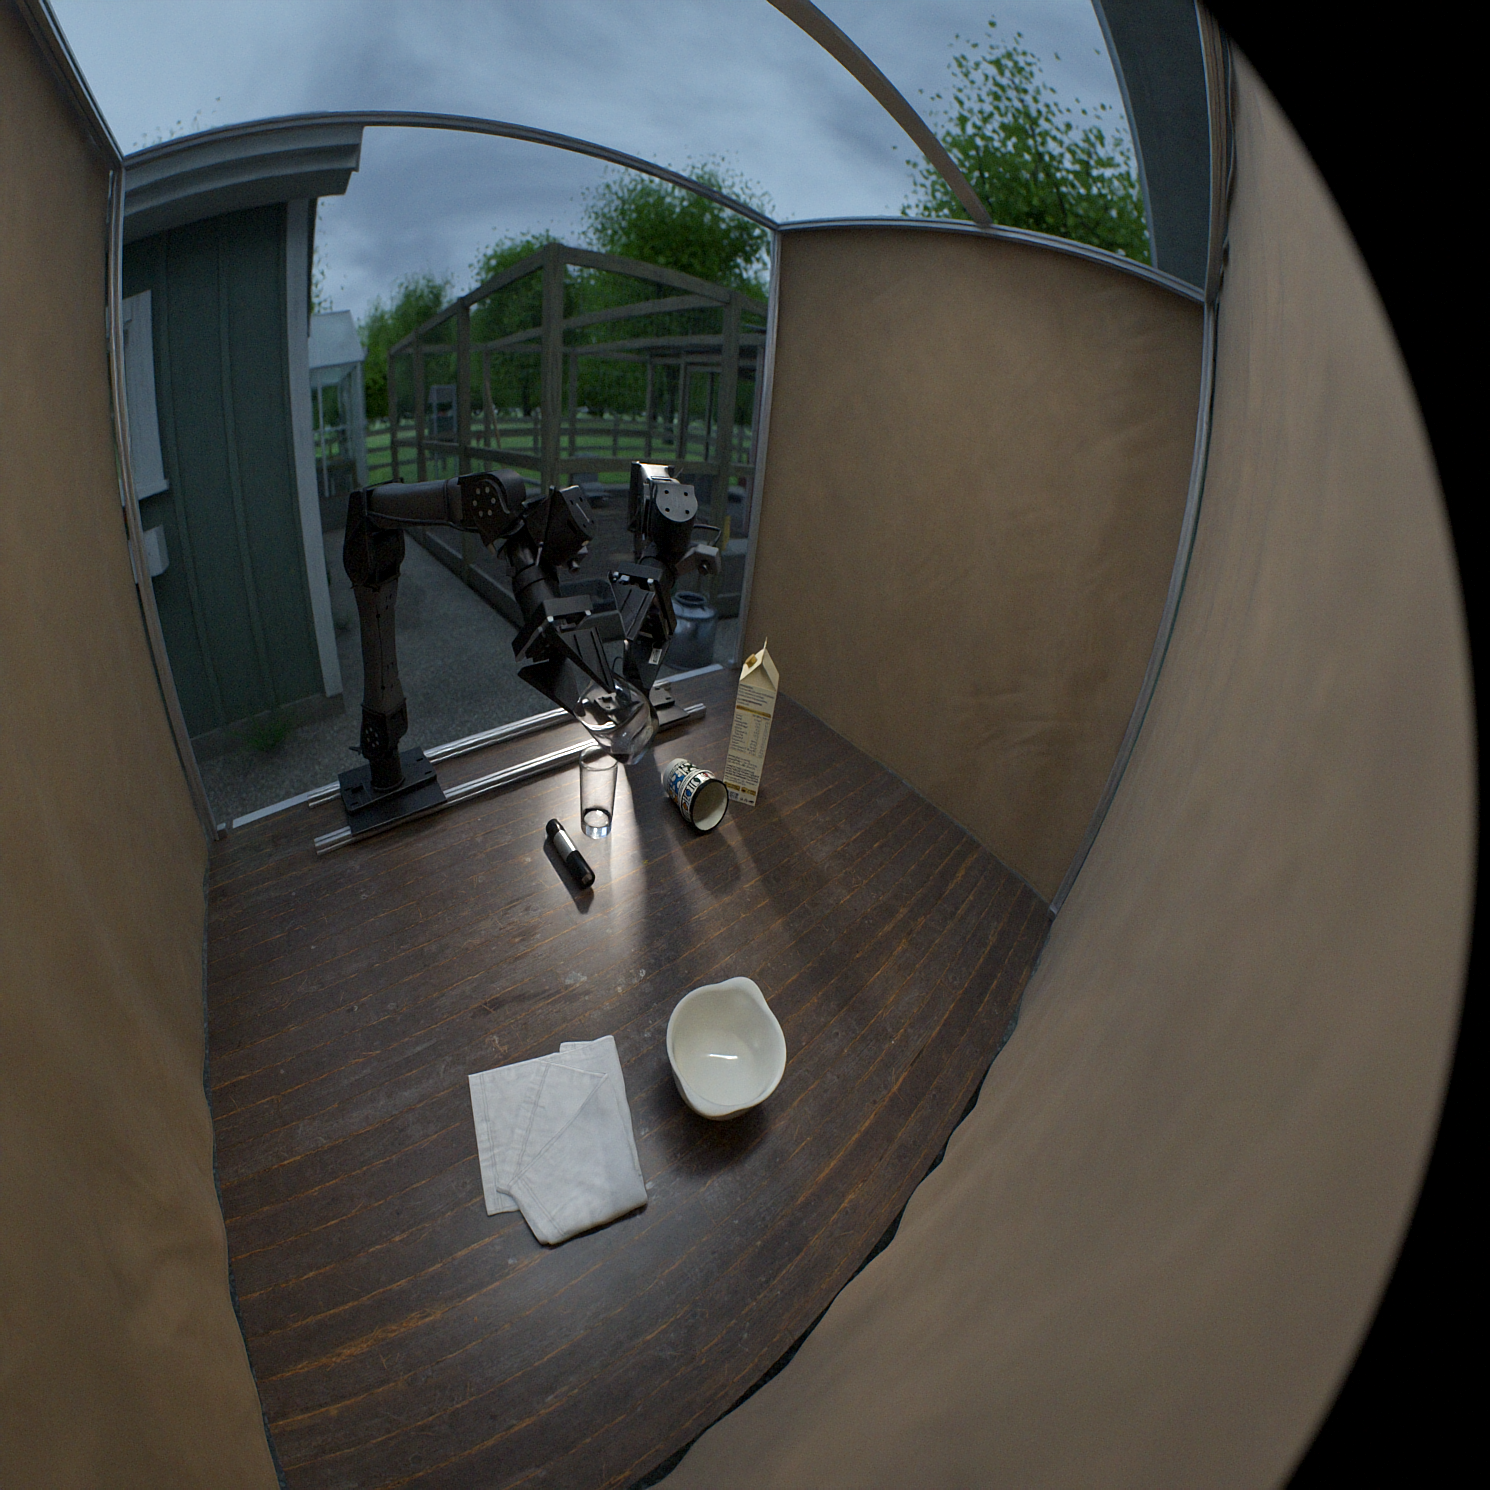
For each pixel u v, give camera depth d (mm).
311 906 777
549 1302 416
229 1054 571
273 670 2418
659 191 15774
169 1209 318
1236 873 84
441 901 806
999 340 605
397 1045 620
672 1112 573
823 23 233
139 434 1520
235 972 667
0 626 236
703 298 2961
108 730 470
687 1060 612
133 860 489
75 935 308
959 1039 614
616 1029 657
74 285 277
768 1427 213
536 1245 459
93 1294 165
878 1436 108
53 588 336
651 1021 666
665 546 711
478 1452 302
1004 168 6238
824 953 746
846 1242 442
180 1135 408
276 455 1972
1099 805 657
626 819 969
